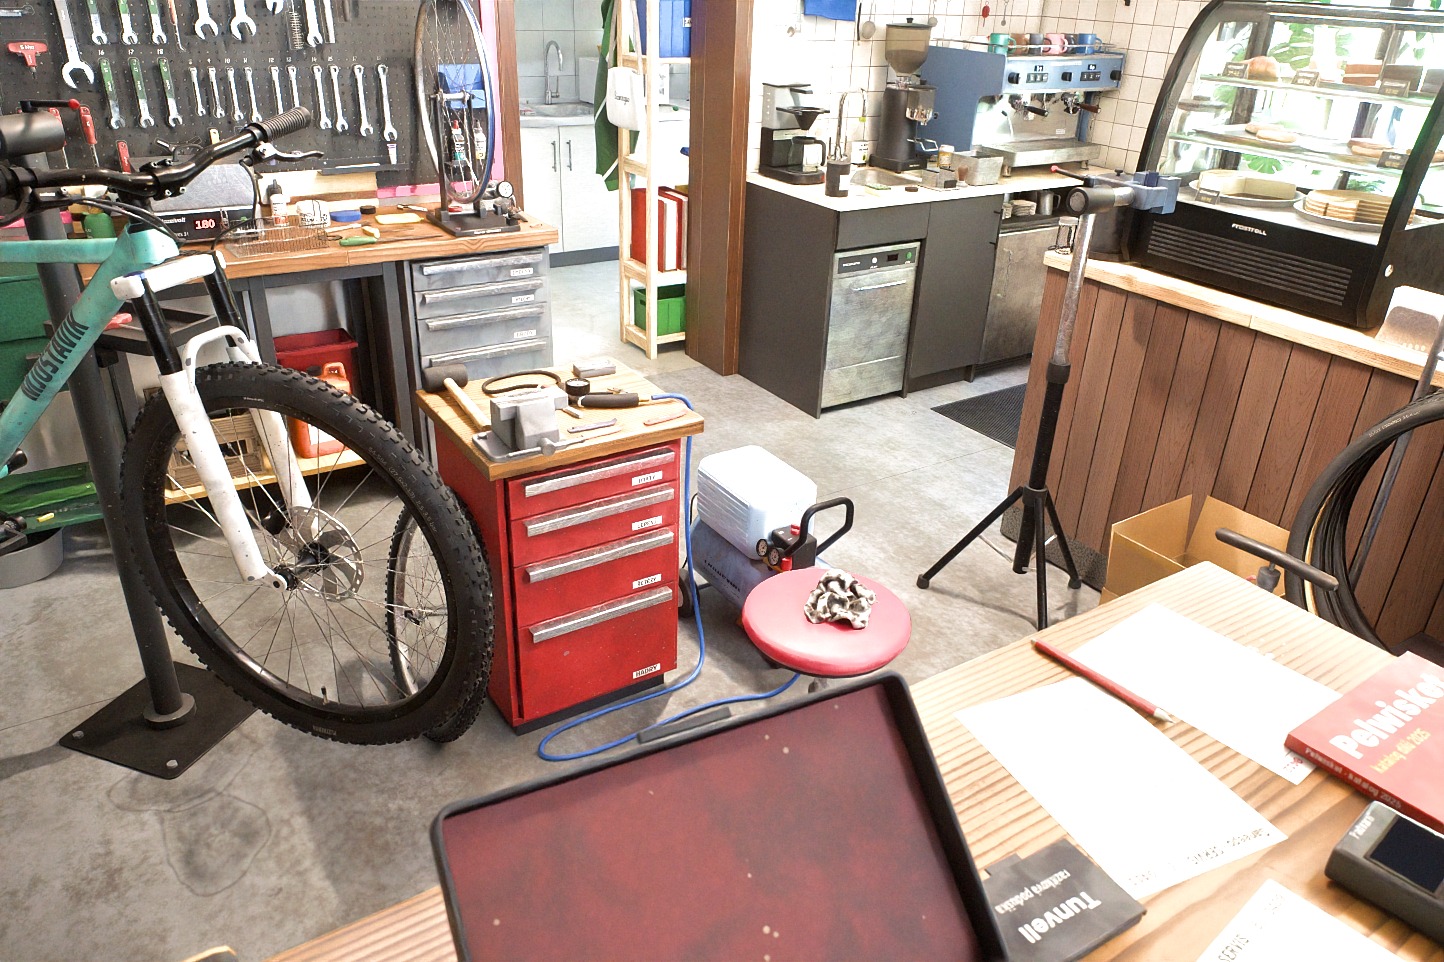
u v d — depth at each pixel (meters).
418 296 3.199
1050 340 3.068
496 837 0.562
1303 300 2.509
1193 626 1.005
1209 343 2.642
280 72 3.184
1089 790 0.798
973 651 2.829
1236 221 2.606
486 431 2.155
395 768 2.343
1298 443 2.504
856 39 4.308
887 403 4.412
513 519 2.152
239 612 2.862
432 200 3.616
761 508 2.576
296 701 1.793
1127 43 4.486
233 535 1.567
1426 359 2.261
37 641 2.711
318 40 3.206
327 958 0.641
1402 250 2.348
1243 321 2.544
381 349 3.604
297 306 3.508
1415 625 2.367
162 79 3.024
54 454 3.279
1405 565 2.356
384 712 1.730
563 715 2.504
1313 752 0.831
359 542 3.222
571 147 5.813
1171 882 0.719
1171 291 2.690
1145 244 2.836
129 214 1.346
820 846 0.621
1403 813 0.783
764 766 0.629
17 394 1.683
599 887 0.570
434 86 3.191
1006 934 0.659
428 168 3.544
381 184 3.479
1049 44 4.382
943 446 4.037
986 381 4.694
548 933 0.552
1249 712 0.890
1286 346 2.476
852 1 4.140
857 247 4.035
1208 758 0.836
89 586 2.948
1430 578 2.317
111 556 3.095
